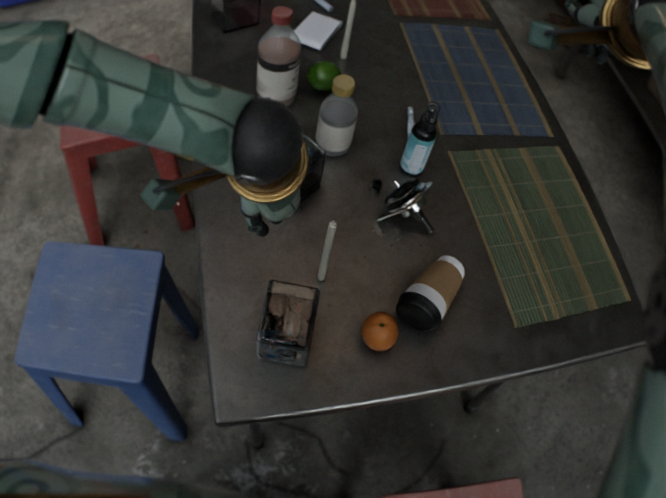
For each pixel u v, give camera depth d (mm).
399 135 932
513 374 744
